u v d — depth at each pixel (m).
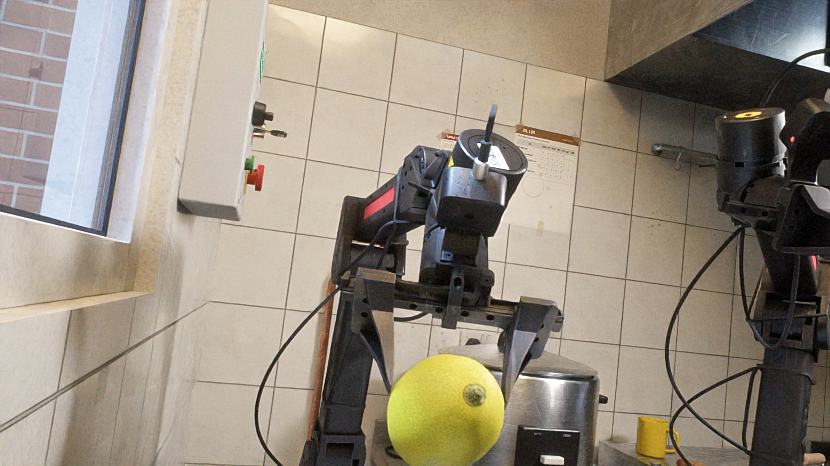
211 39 0.735
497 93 1.750
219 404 1.500
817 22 1.693
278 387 1.540
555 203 1.779
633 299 1.832
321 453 0.787
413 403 0.366
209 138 0.728
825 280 0.801
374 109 1.649
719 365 1.901
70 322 0.359
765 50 1.605
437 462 0.370
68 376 0.371
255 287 1.539
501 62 1.759
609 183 1.832
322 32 1.622
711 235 1.921
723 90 1.874
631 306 1.828
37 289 0.360
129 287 0.620
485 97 1.739
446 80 1.710
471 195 0.414
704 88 1.876
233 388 1.511
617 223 1.832
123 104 0.596
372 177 1.637
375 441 1.561
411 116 1.676
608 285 1.811
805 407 0.753
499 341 1.354
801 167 0.559
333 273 0.798
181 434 1.252
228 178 0.731
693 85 1.863
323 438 0.785
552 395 1.199
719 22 1.602
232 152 0.734
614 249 1.824
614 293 1.815
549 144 1.785
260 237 1.549
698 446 1.864
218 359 1.505
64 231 0.393
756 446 0.753
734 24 1.615
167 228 0.674
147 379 0.687
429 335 1.654
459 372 0.369
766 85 1.797
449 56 1.716
